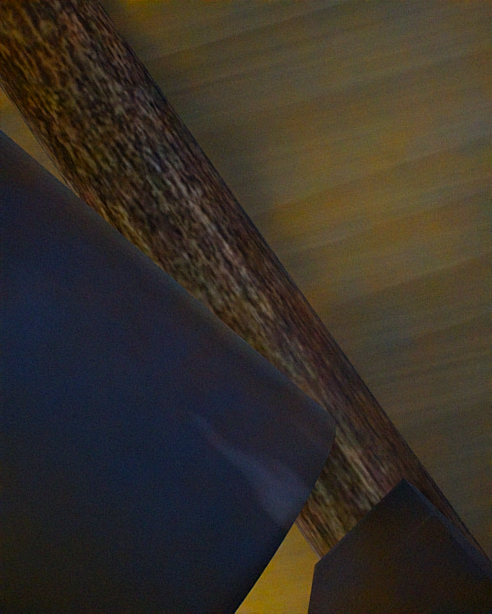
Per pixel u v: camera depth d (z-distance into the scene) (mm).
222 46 143
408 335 148
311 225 147
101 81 134
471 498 152
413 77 142
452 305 147
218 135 145
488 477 151
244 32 143
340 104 143
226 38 143
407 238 146
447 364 148
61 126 135
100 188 136
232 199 140
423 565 113
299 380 138
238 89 144
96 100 134
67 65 134
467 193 144
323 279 148
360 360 149
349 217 146
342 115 144
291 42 142
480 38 140
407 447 144
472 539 145
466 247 145
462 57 141
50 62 134
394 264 147
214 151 146
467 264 146
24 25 133
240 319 137
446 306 147
